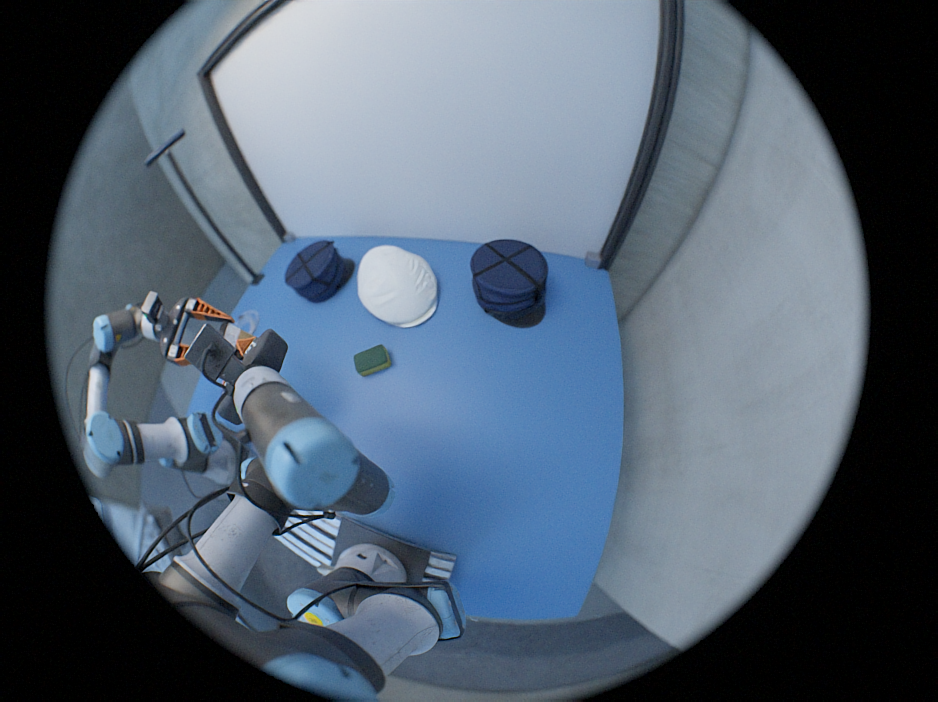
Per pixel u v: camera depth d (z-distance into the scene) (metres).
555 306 0.573
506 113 0.380
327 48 0.251
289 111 0.397
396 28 0.226
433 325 0.573
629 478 0.552
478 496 0.350
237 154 0.492
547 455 0.381
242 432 0.104
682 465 0.340
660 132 0.262
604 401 0.424
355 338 0.569
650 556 0.238
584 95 0.292
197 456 0.195
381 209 0.693
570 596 0.179
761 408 0.157
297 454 0.098
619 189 0.442
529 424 0.422
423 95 0.373
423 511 0.337
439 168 0.538
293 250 0.839
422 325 0.575
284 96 0.351
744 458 0.152
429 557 0.251
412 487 0.367
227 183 0.732
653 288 0.715
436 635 0.064
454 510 0.337
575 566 0.227
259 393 0.132
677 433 0.416
